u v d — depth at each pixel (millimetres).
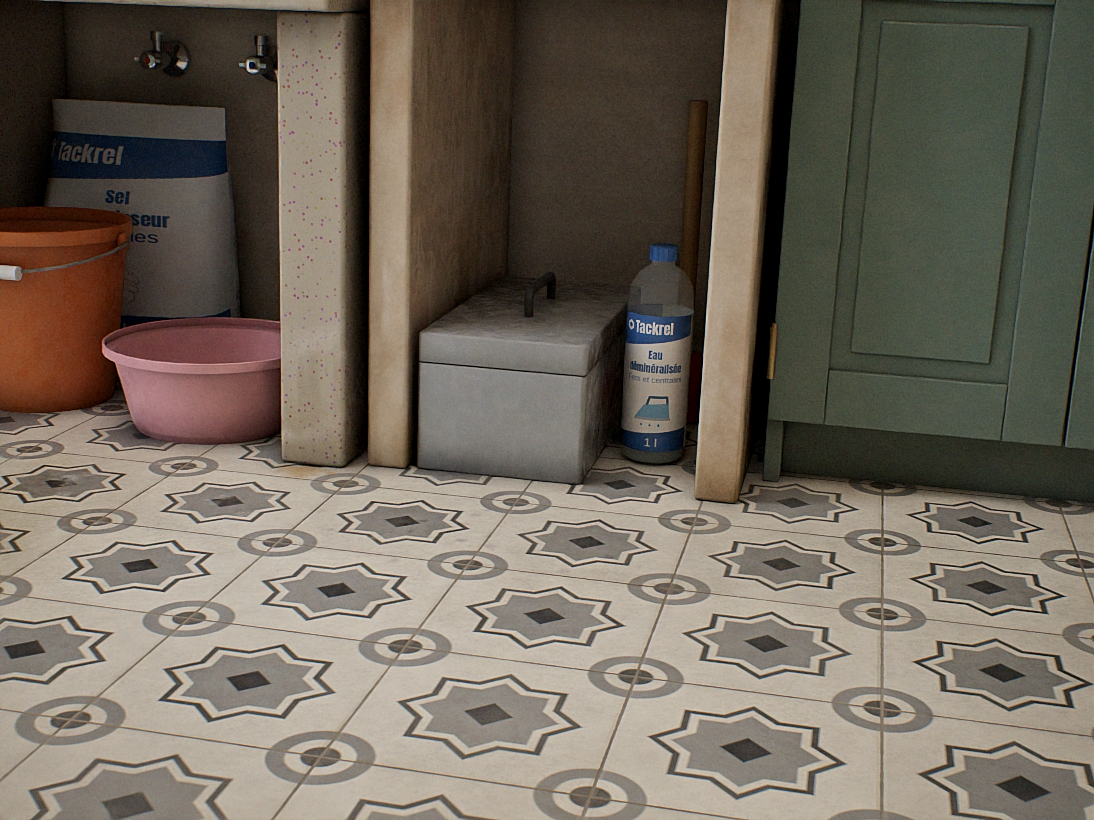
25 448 1758
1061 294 1591
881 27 1567
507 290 1962
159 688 1162
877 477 1754
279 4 1549
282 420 1726
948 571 1475
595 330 1737
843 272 1643
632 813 1007
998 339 1624
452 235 1829
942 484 1739
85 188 2080
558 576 1423
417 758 1070
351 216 1668
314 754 1070
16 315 1854
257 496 1619
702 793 1036
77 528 1502
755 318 1657
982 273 1606
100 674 1183
